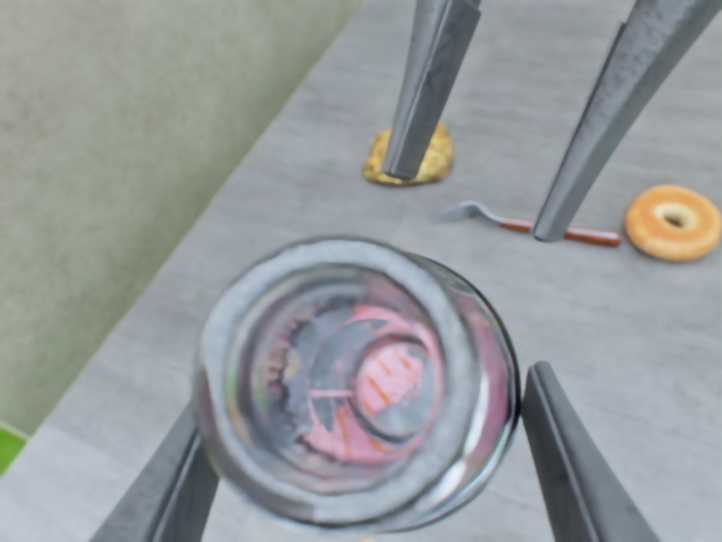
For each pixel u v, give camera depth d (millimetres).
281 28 1102
